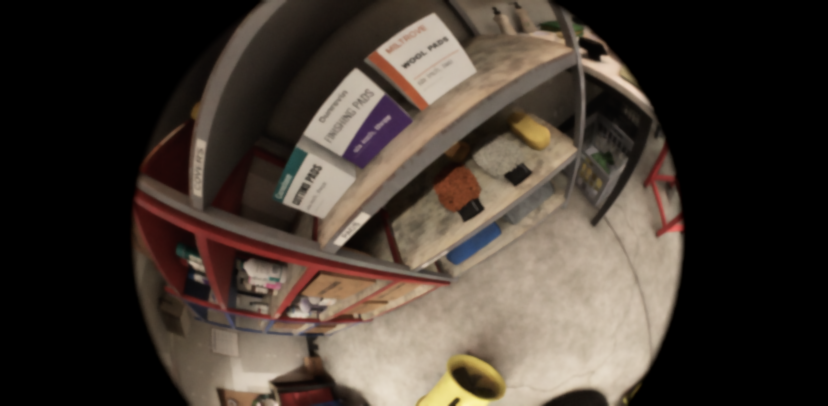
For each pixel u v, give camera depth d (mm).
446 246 639
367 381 1321
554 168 421
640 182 294
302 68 308
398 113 293
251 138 331
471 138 693
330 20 141
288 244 359
